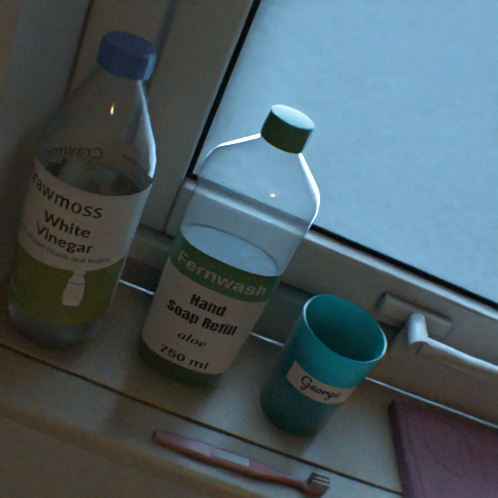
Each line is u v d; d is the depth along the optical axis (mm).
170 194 519
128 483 528
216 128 506
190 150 495
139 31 436
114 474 524
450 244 534
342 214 532
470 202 510
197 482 432
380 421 545
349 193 521
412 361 566
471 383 572
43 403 427
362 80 468
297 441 491
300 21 450
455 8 429
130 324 523
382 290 542
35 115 422
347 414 537
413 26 440
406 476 495
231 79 482
